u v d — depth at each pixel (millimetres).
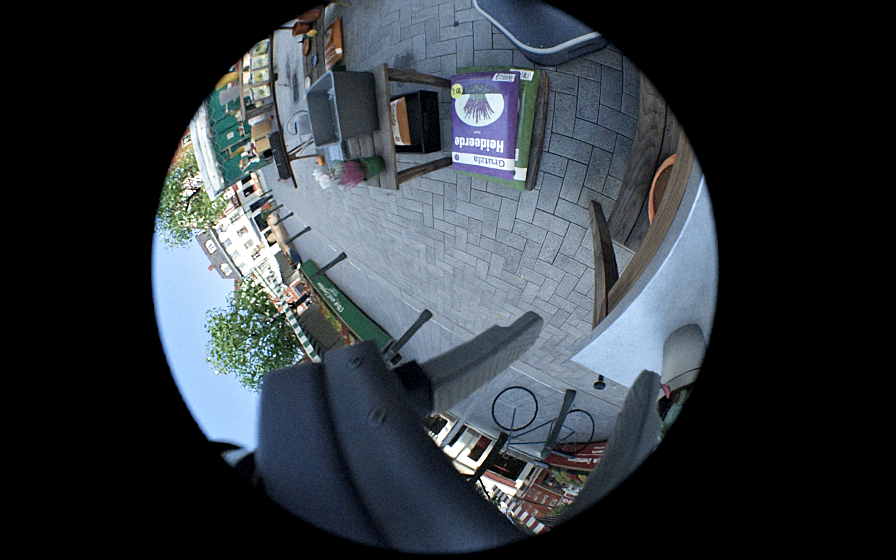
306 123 782
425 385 54
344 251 3598
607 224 531
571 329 1219
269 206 8237
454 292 1955
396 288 2884
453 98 562
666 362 93
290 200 5019
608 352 208
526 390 2249
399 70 497
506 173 665
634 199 397
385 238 2206
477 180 1080
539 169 805
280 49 931
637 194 378
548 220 937
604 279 328
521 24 227
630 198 408
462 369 63
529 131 576
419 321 2502
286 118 2126
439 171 1207
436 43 575
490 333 80
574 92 437
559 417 1417
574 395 1534
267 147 1036
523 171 706
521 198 973
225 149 3113
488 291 1614
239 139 3549
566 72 388
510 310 1570
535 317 88
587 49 198
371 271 3179
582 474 1373
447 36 515
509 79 409
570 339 1275
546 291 1212
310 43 585
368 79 465
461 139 658
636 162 322
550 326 1357
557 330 1327
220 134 2620
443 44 567
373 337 5311
